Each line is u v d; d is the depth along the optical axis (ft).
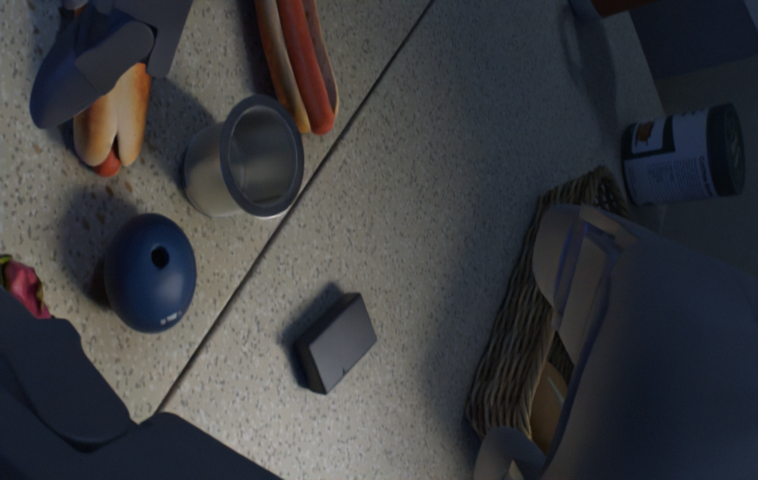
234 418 1.425
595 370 0.196
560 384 2.004
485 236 2.067
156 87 1.369
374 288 1.734
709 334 0.181
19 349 0.234
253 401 1.462
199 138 1.358
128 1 0.562
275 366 1.510
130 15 0.580
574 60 2.568
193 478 0.204
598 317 0.234
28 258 1.158
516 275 2.165
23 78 1.176
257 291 1.496
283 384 1.520
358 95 1.754
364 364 1.690
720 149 2.395
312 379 1.535
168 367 1.333
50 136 1.206
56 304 1.187
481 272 2.039
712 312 0.194
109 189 1.279
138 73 1.211
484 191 2.083
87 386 0.230
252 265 1.516
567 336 0.413
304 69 1.500
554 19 2.490
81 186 1.242
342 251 1.673
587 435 0.167
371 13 1.814
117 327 1.267
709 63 3.917
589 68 2.652
